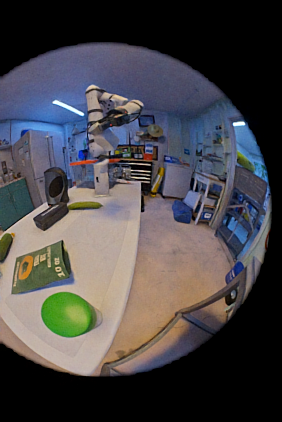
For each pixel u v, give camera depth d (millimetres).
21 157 1456
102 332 88
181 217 1369
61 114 1792
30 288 145
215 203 1085
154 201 2217
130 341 258
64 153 3165
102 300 154
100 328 97
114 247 286
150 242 1176
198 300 369
